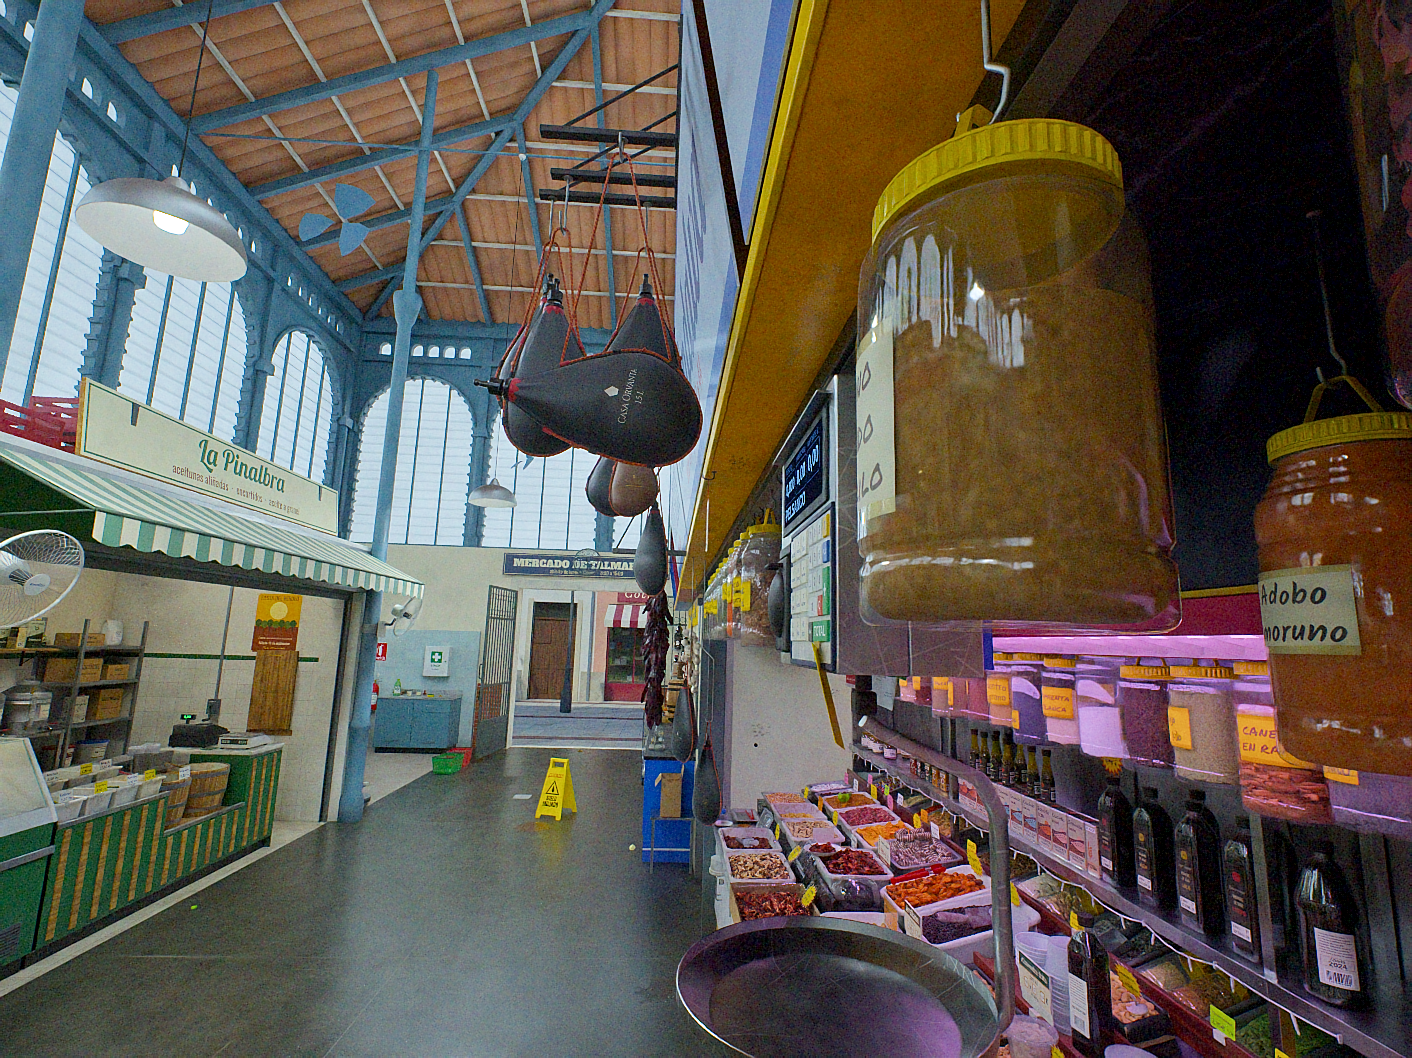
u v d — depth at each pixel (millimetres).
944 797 2980
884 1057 824
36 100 3146
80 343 6655
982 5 367
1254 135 583
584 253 11385
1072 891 2353
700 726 5534
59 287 6427
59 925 3787
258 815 5626
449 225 10915
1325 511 590
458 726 11090
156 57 7069
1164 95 544
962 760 3296
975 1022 887
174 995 3425
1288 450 636
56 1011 3247
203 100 7640
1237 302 859
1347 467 593
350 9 7337
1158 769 2122
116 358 6862
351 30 7556
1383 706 547
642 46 8712
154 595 6908
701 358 1531
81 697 6155
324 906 4596
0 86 5771
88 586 6575
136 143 7010
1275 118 564
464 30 7998
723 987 981
